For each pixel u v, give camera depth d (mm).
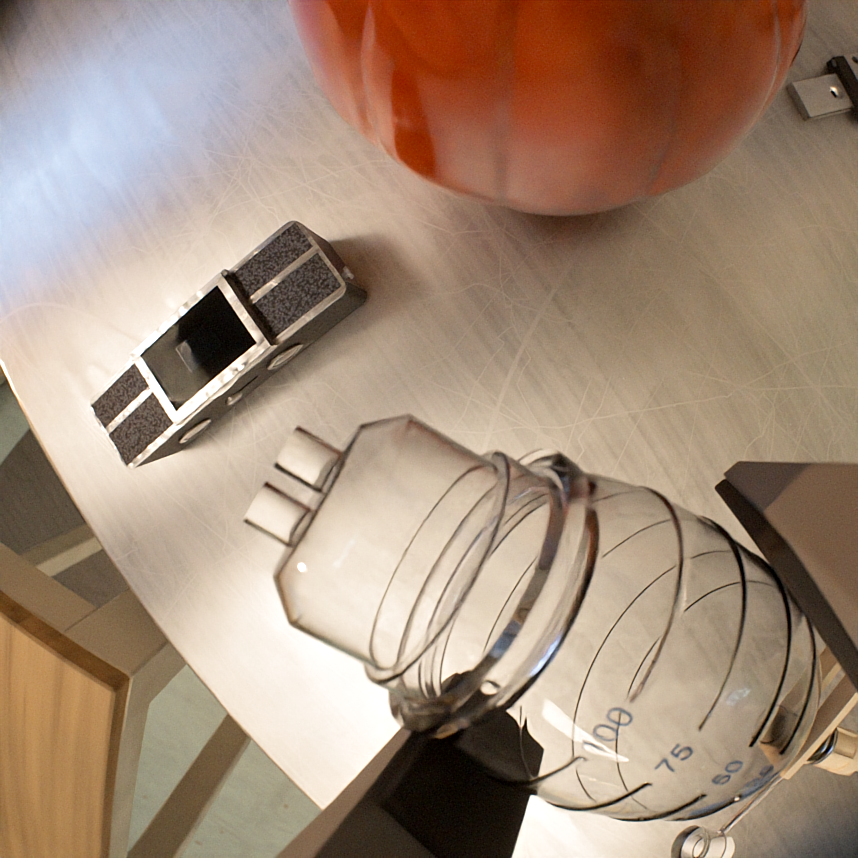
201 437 191
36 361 193
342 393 187
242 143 181
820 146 169
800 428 179
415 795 56
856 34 161
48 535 1167
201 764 582
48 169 186
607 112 82
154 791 1231
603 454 184
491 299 182
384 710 197
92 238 187
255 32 177
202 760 589
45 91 183
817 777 191
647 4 63
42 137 185
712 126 90
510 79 79
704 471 183
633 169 102
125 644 242
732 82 78
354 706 198
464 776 65
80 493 197
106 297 189
